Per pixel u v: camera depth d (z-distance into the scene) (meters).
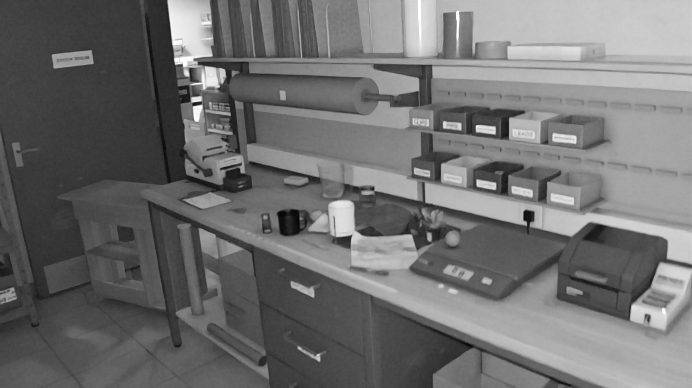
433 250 1.807
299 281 1.984
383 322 1.907
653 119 1.661
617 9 1.687
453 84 2.171
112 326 3.375
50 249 3.740
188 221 2.632
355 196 2.578
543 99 1.913
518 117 1.877
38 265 3.700
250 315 2.701
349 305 1.865
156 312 3.529
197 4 13.221
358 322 1.851
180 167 4.293
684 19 1.554
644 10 1.629
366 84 2.302
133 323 3.403
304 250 2.005
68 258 3.832
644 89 1.661
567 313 1.469
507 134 1.905
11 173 3.505
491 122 1.893
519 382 1.981
